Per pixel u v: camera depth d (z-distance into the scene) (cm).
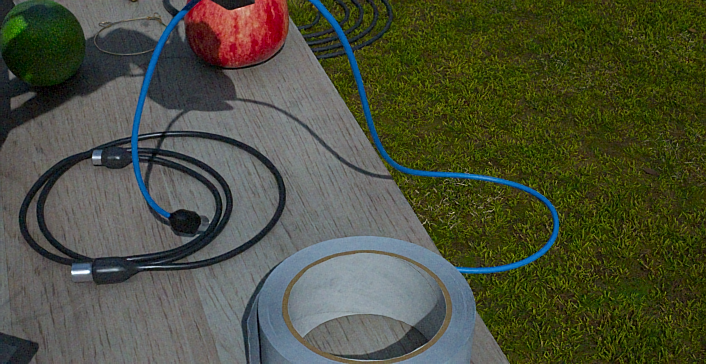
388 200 64.5
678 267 191.0
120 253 59.5
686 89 249.4
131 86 76.0
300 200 64.3
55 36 69.4
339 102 74.5
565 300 183.0
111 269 56.3
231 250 59.3
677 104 241.9
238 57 76.1
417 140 226.8
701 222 203.1
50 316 54.7
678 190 212.5
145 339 53.5
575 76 252.5
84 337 53.5
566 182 214.3
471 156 220.3
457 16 279.6
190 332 54.1
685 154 223.1
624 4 290.0
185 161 67.7
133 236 60.9
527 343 172.4
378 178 66.5
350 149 69.3
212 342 53.5
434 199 207.5
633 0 293.1
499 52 262.9
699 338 174.5
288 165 67.5
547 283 186.9
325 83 76.8
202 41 75.8
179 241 60.6
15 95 74.7
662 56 263.9
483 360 52.8
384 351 53.2
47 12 69.5
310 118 72.5
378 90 245.0
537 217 203.8
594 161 220.9
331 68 253.8
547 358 169.8
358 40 266.5
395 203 64.2
